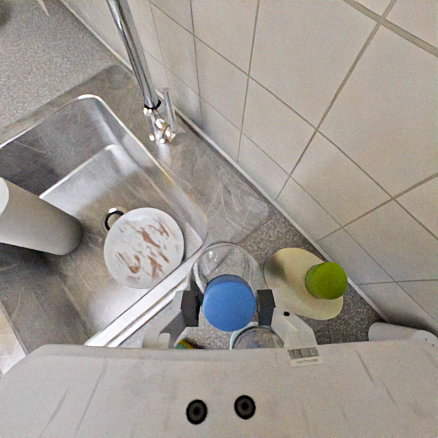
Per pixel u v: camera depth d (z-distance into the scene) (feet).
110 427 0.240
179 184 1.377
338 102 0.597
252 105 0.905
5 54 1.739
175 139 1.260
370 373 0.279
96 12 1.502
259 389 0.271
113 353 0.317
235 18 0.665
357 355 0.301
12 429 0.244
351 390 0.264
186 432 0.235
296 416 0.244
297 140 0.840
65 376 0.287
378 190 0.684
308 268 0.593
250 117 0.973
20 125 1.519
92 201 1.949
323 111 0.657
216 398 0.264
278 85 0.725
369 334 1.117
